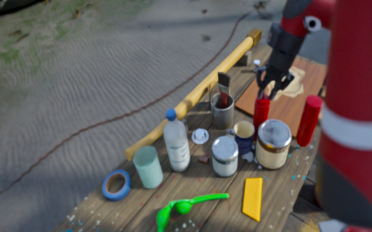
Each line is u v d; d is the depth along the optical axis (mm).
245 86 1134
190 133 972
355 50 256
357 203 327
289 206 714
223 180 807
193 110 1065
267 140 746
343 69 275
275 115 961
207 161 855
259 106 795
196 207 753
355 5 246
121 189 833
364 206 325
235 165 792
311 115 717
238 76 1195
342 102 289
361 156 296
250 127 852
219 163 769
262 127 786
